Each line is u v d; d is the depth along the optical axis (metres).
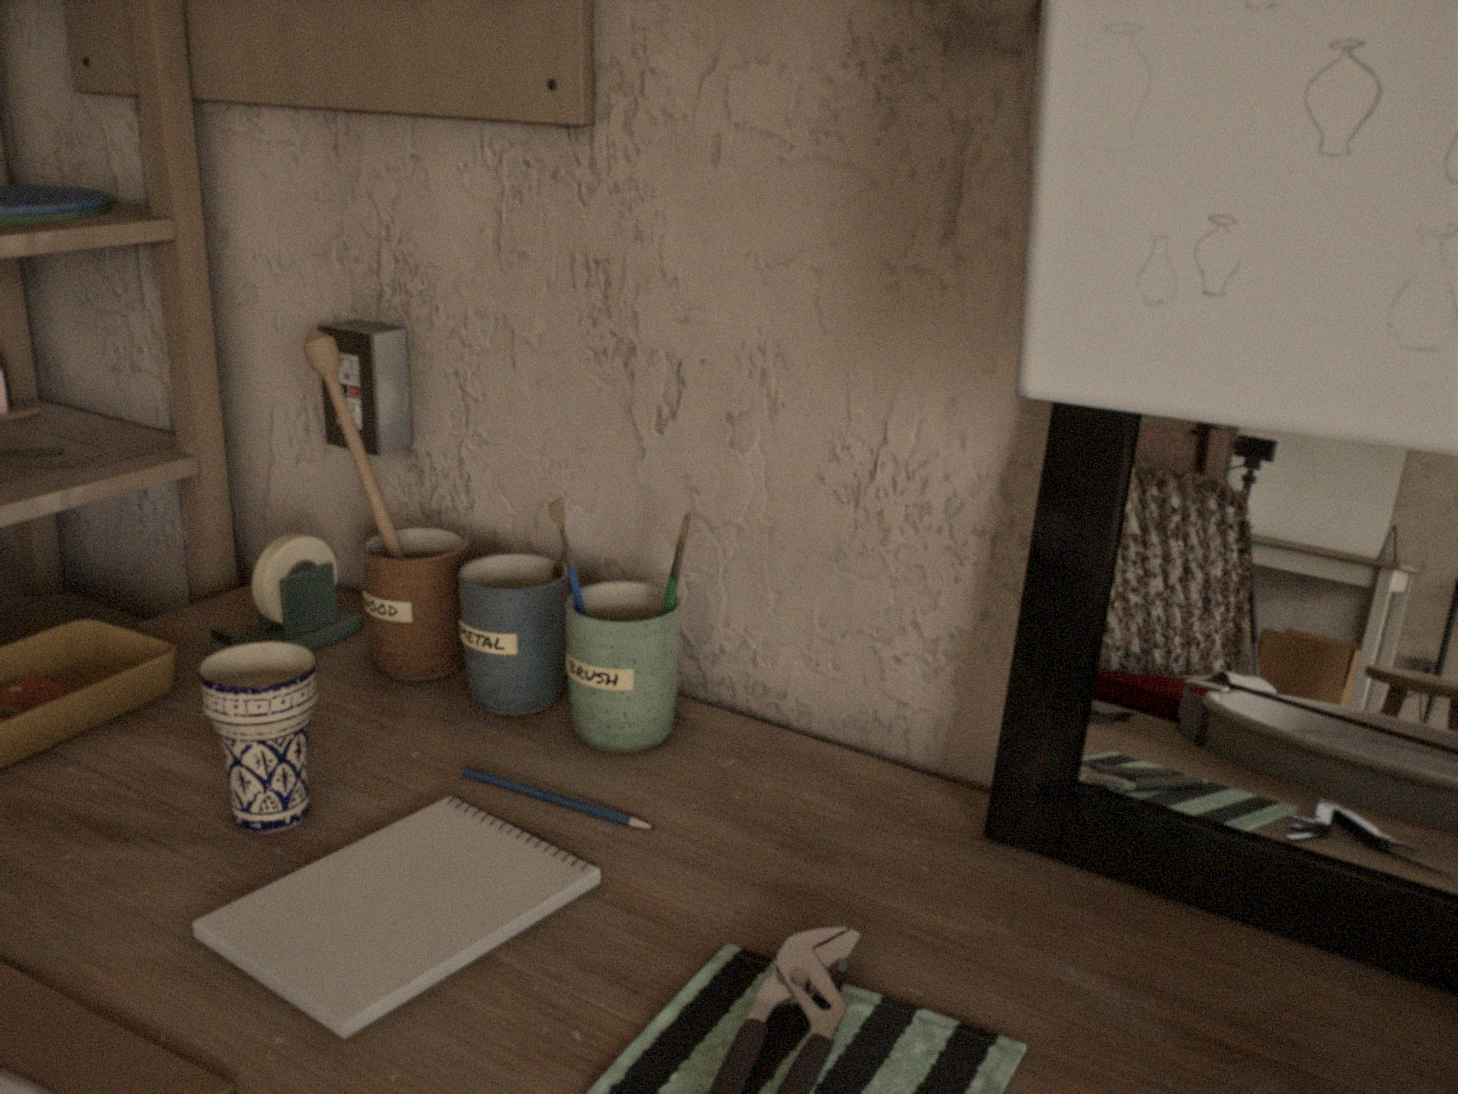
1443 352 0.645
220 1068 0.784
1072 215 0.725
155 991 0.845
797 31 1.037
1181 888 0.953
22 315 1.639
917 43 0.988
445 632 1.248
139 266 1.538
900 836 1.031
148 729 1.159
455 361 1.317
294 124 1.351
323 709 1.201
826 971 0.850
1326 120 0.646
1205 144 0.678
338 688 1.240
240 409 1.511
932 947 0.905
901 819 1.054
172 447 1.503
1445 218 0.630
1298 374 0.683
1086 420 0.950
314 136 1.341
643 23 1.108
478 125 1.226
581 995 0.852
